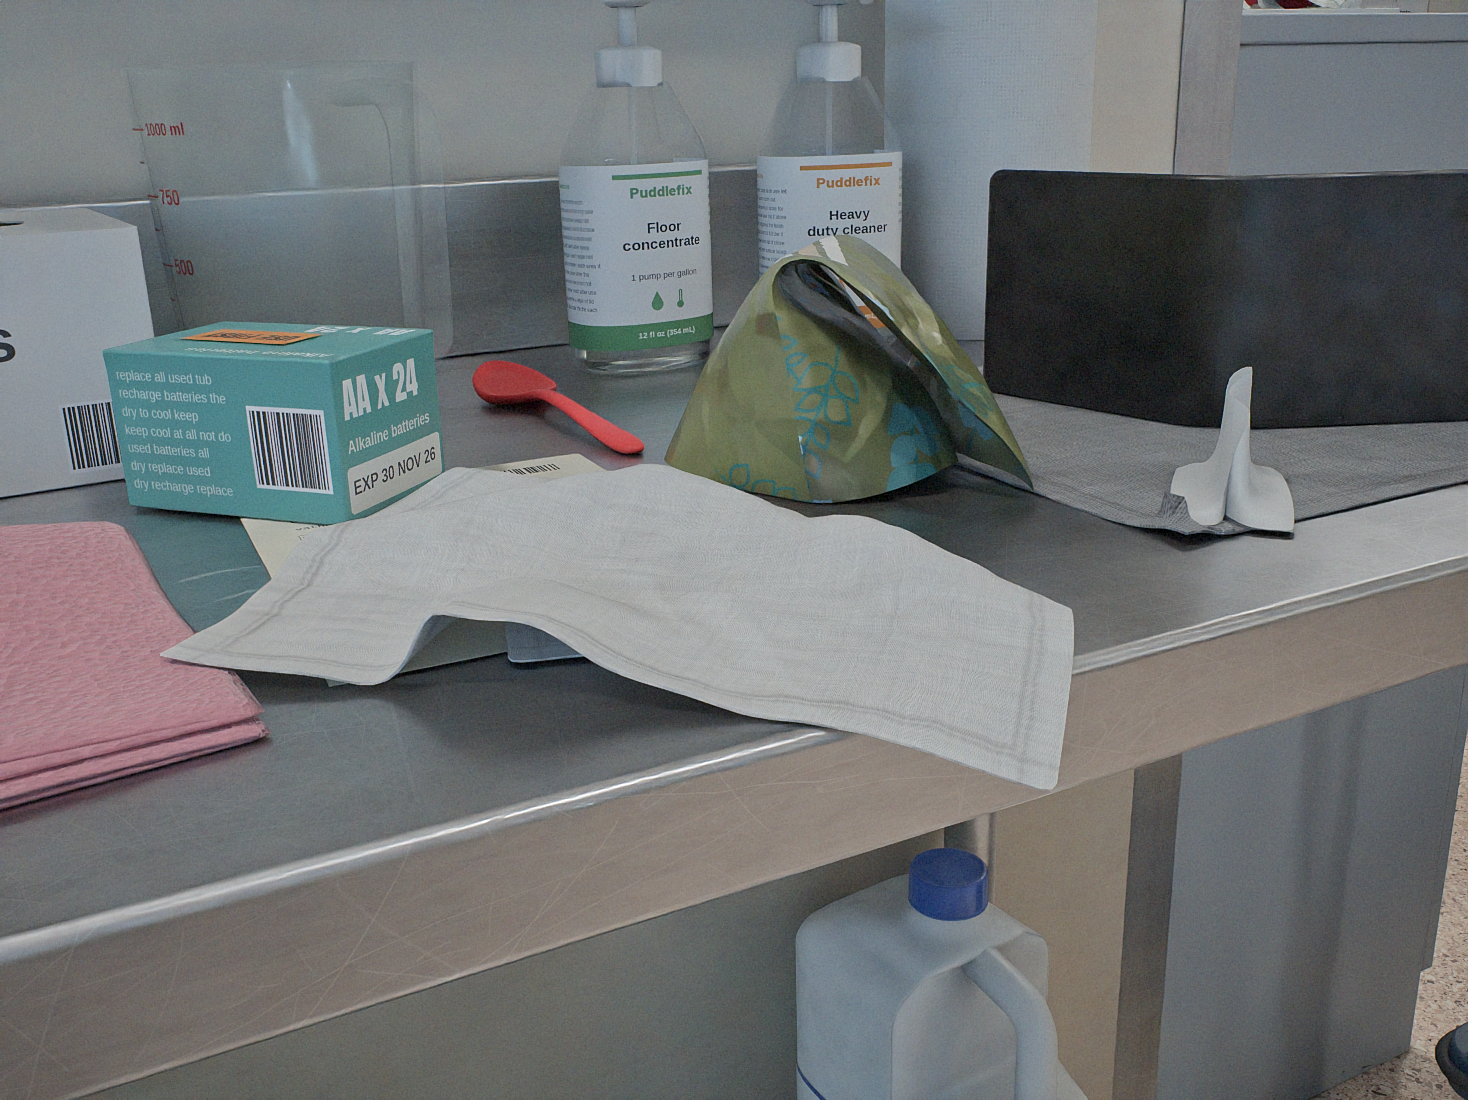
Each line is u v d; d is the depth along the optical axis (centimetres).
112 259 49.4
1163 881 114.8
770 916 96.0
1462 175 50.8
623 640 32.8
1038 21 69.5
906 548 37.1
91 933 23.7
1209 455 50.1
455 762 29.0
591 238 64.8
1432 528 41.9
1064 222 56.2
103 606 35.0
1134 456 50.1
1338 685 38.0
